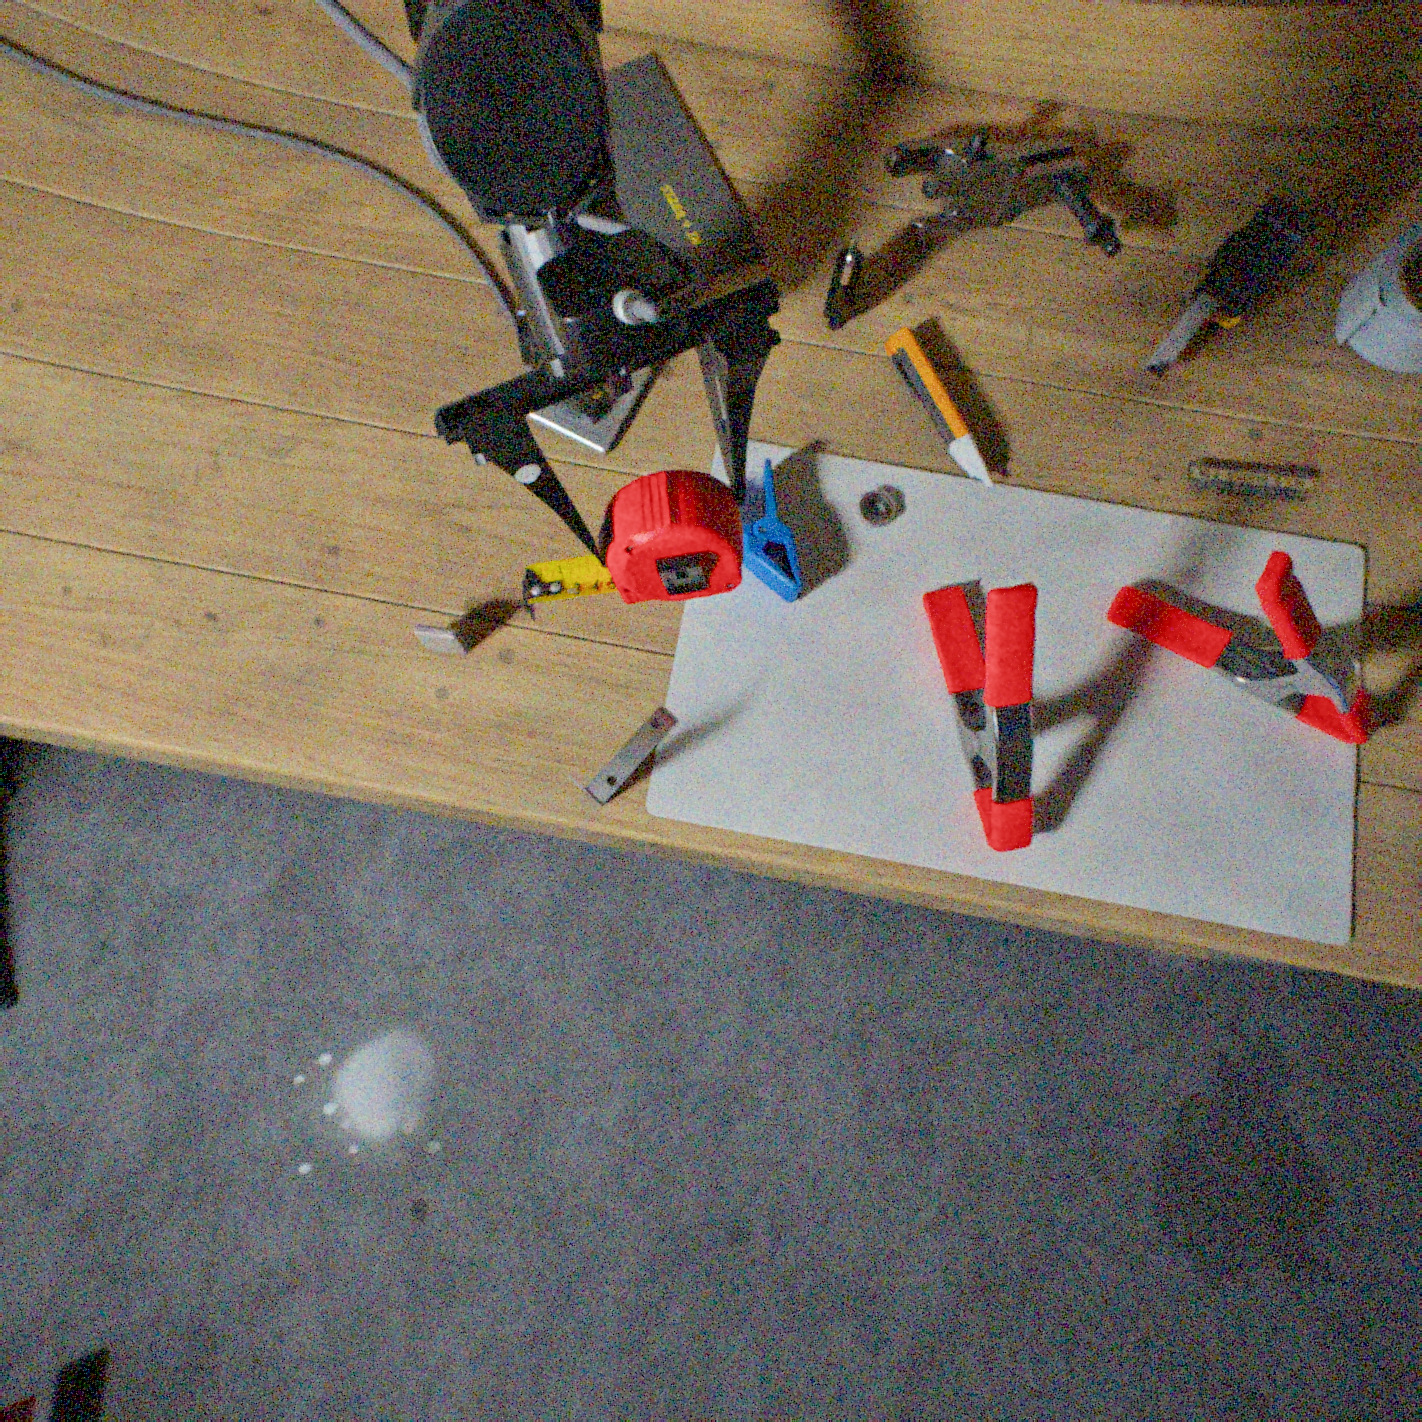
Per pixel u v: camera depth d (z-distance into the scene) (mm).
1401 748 790
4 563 797
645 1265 1516
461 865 1641
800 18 879
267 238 867
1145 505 831
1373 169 903
